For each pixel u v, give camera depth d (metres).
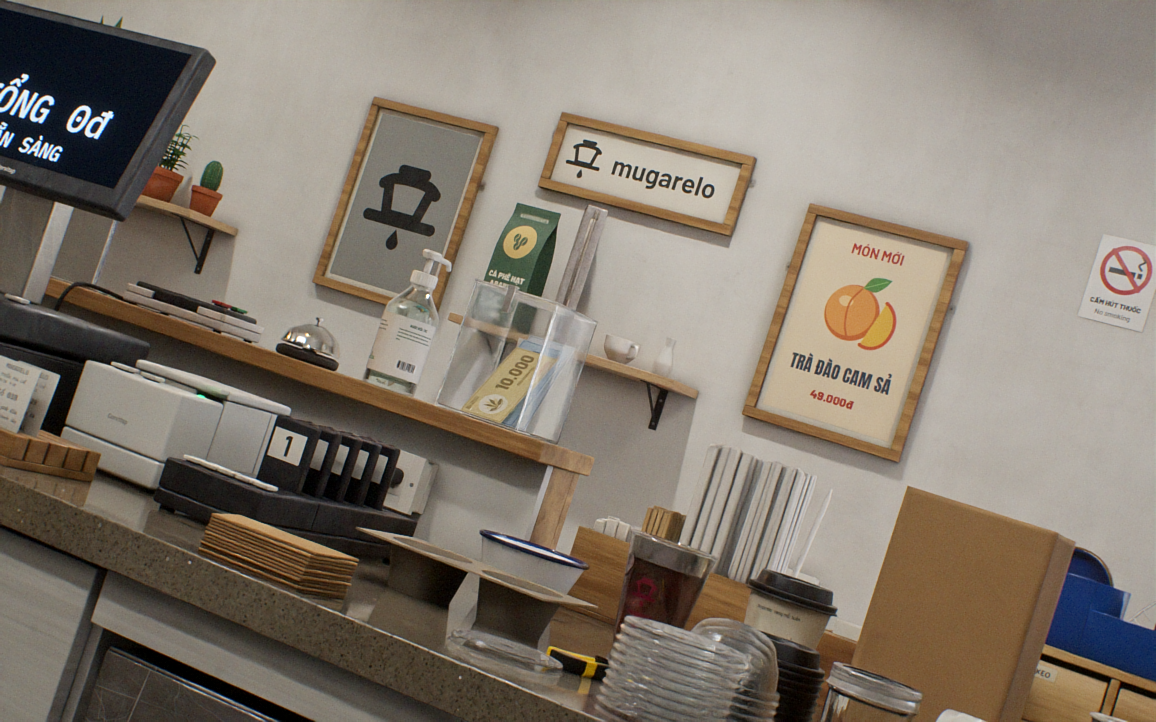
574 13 4.797
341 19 5.110
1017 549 1.462
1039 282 4.157
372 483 1.939
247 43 5.235
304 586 1.461
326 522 1.791
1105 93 4.171
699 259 4.521
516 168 4.787
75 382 1.938
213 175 5.052
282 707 1.517
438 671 1.370
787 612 1.743
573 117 4.717
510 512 2.141
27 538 1.584
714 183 4.530
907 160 4.341
